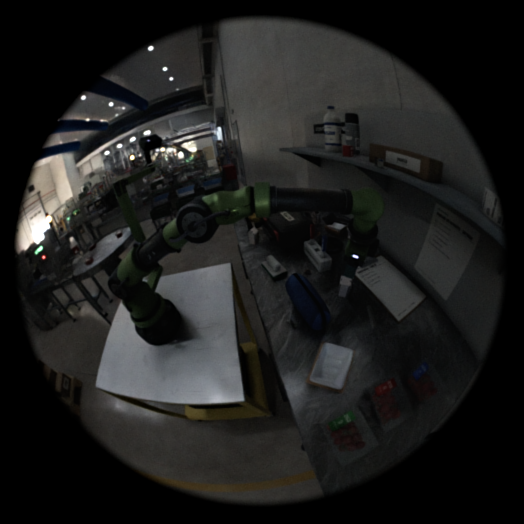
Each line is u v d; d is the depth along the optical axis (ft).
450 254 1.213
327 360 1.307
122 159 38.506
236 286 2.686
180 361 1.393
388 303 1.686
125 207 1.523
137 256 1.086
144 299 1.410
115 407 2.687
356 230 1.083
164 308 1.594
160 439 2.266
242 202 0.889
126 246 4.442
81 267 3.868
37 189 20.358
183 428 2.656
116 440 1.750
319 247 2.410
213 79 22.319
